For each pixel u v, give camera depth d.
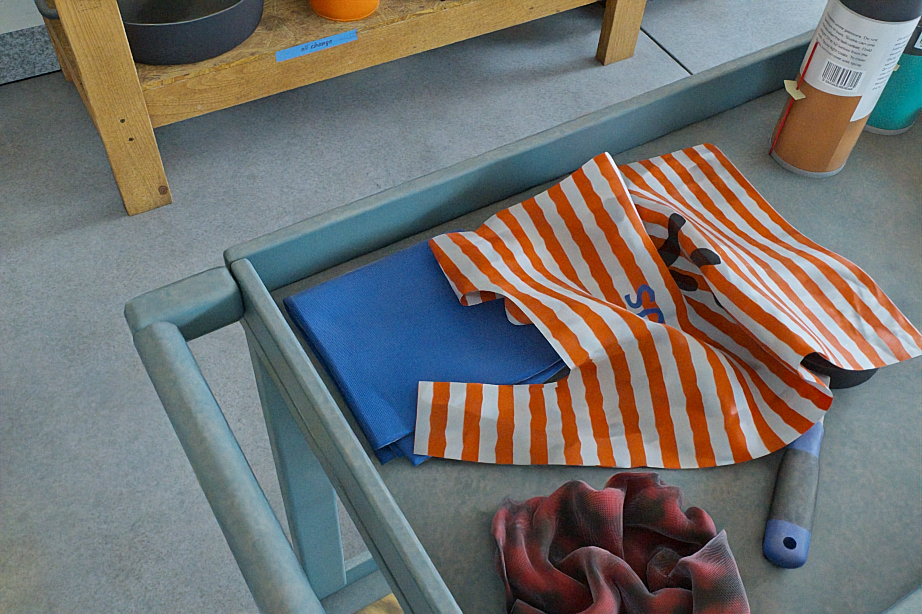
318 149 1.935
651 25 2.295
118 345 1.587
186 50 1.641
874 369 0.630
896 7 0.650
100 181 1.839
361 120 2.003
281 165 1.898
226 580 1.333
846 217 0.748
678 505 0.548
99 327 1.609
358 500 0.536
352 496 0.548
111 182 1.839
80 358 1.565
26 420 1.483
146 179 1.736
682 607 0.490
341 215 0.650
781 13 2.359
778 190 0.765
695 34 2.280
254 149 1.924
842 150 0.757
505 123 2.023
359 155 1.930
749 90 0.823
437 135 1.985
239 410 1.516
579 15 2.306
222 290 0.602
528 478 0.580
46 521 1.376
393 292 0.656
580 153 0.750
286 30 1.761
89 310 1.632
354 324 0.636
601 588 0.491
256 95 1.772
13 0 1.893
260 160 1.904
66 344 1.582
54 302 1.639
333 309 0.642
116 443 1.465
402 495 0.568
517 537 0.524
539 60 2.177
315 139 1.955
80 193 1.814
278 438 0.778
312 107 2.022
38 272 1.681
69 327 1.605
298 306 0.640
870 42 0.673
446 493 0.570
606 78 2.147
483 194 0.718
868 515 0.577
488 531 0.556
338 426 0.539
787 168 0.781
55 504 1.394
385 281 0.661
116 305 1.642
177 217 1.787
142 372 1.554
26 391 1.518
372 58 1.851
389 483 0.573
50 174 1.843
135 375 1.549
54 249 1.718
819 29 0.704
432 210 0.697
